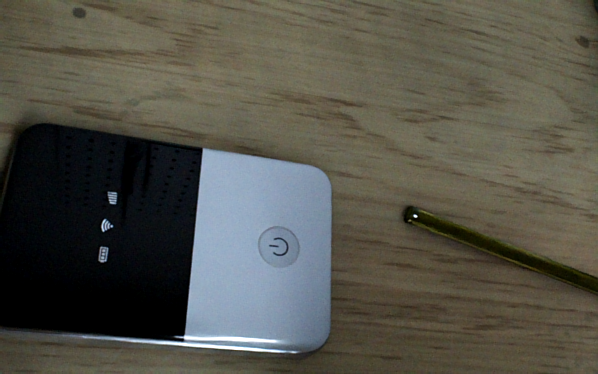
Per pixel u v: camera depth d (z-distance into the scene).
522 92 0.306
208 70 0.256
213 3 0.269
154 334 0.198
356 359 0.231
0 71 0.229
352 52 0.283
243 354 0.214
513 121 0.297
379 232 0.253
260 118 0.256
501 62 0.309
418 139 0.276
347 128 0.267
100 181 0.211
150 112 0.242
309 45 0.277
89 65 0.241
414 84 0.287
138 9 0.257
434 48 0.299
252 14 0.274
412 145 0.274
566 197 0.290
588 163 0.302
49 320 0.190
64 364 0.200
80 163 0.211
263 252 0.219
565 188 0.292
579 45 0.332
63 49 0.240
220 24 0.267
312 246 0.226
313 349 0.214
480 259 0.263
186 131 0.243
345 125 0.267
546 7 0.335
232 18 0.270
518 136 0.295
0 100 0.225
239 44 0.266
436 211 0.265
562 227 0.283
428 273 0.253
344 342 0.232
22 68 0.232
